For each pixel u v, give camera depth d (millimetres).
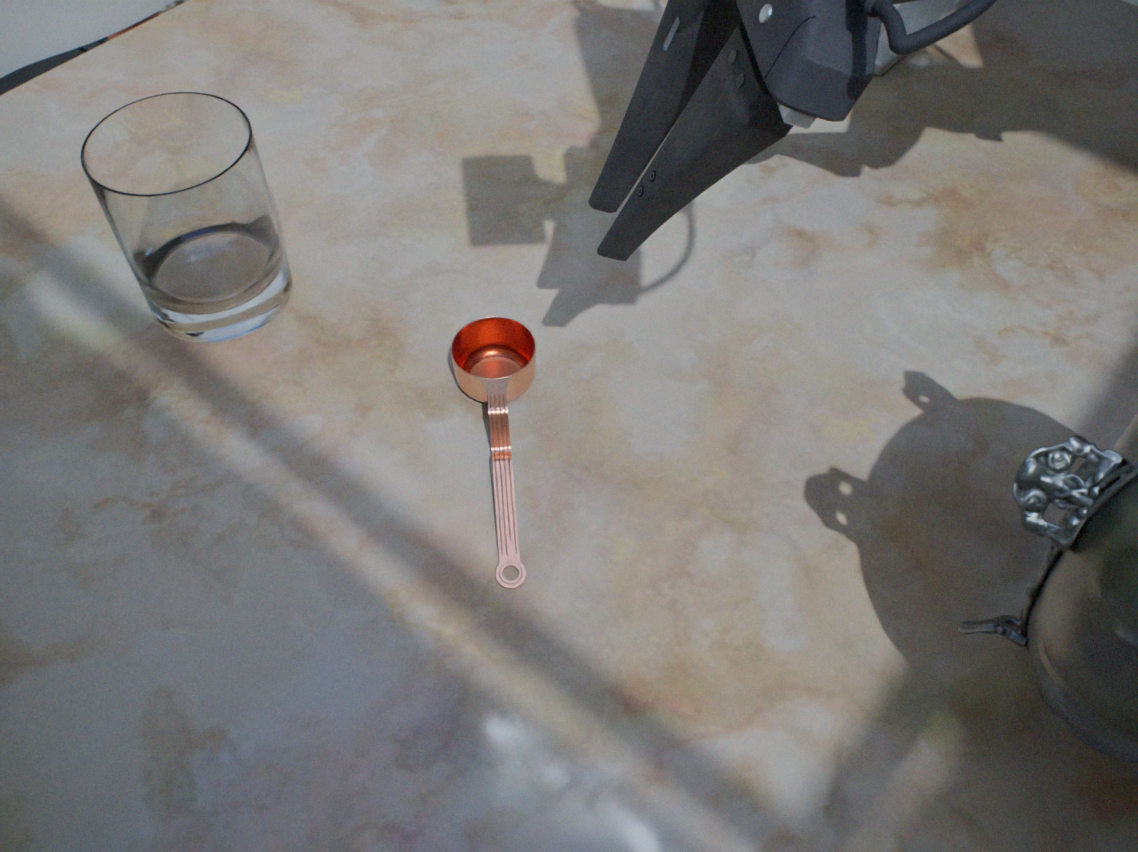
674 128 384
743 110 340
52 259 622
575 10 785
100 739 442
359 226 638
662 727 445
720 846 415
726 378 563
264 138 692
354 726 445
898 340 580
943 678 458
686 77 401
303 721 447
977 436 539
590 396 556
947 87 724
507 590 485
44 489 520
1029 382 561
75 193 658
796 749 439
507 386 527
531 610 479
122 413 550
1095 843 415
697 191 389
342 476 525
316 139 691
